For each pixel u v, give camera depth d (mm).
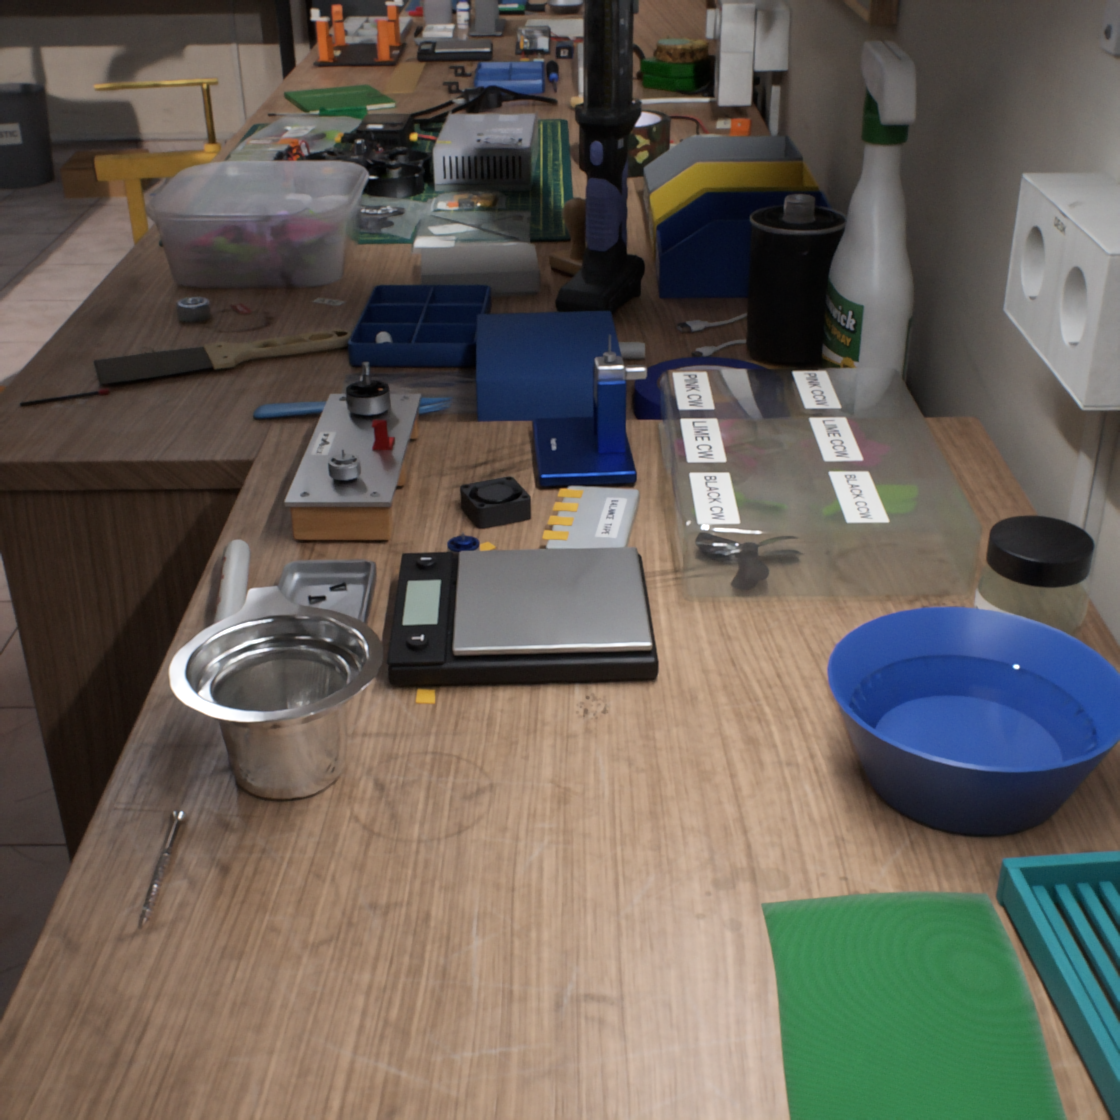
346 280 1452
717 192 1443
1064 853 589
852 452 827
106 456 1087
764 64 1973
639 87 2298
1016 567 682
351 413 927
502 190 1738
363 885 578
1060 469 877
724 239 1362
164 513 1106
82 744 1211
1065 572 677
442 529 846
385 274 1468
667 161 1669
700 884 576
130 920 562
